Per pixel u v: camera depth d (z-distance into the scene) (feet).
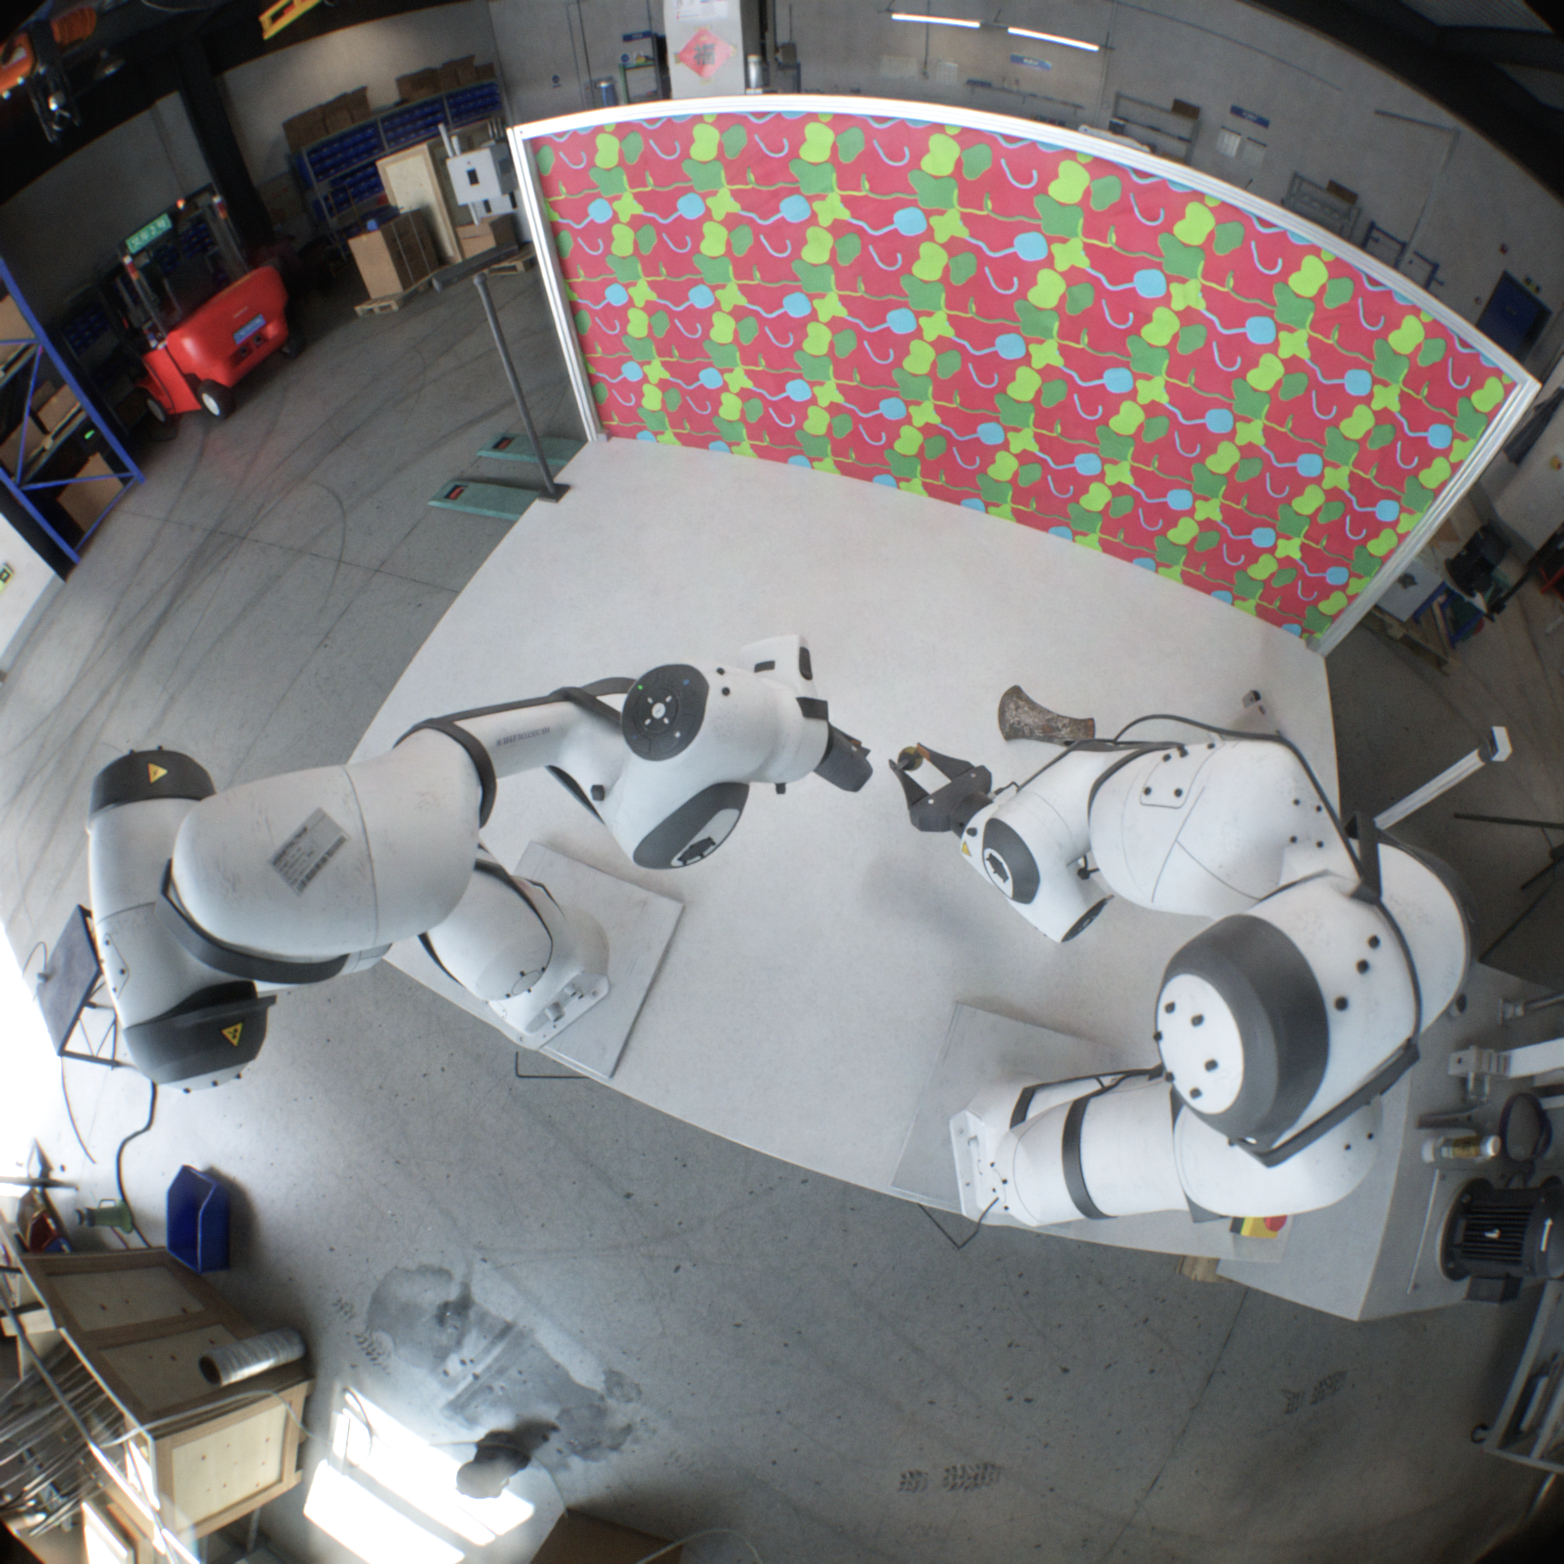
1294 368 2.250
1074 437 3.388
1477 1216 1.825
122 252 6.025
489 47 17.231
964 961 2.923
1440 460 2.058
